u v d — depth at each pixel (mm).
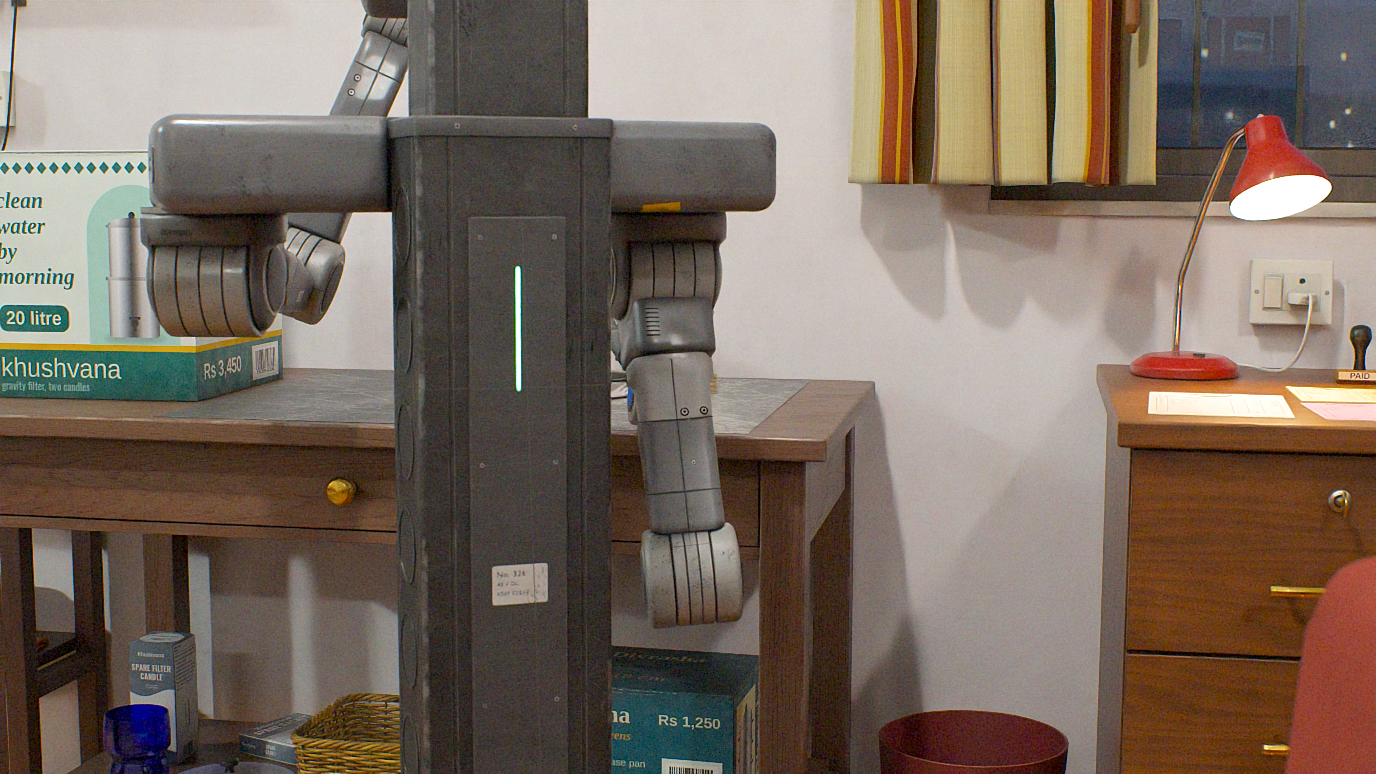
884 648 2528
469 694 1443
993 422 2465
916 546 2504
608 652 1481
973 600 2496
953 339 2464
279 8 2598
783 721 1959
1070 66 2224
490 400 1422
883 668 2531
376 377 2492
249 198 1437
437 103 1400
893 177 2309
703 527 1619
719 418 2052
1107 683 2197
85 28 2659
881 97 2315
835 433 1977
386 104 1898
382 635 2670
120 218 2191
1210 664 1835
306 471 2041
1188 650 1838
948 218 2448
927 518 2497
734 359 2525
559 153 1423
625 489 1971
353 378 2478
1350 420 1812
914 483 2495
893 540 2509
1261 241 2373
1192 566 1828
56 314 2218
